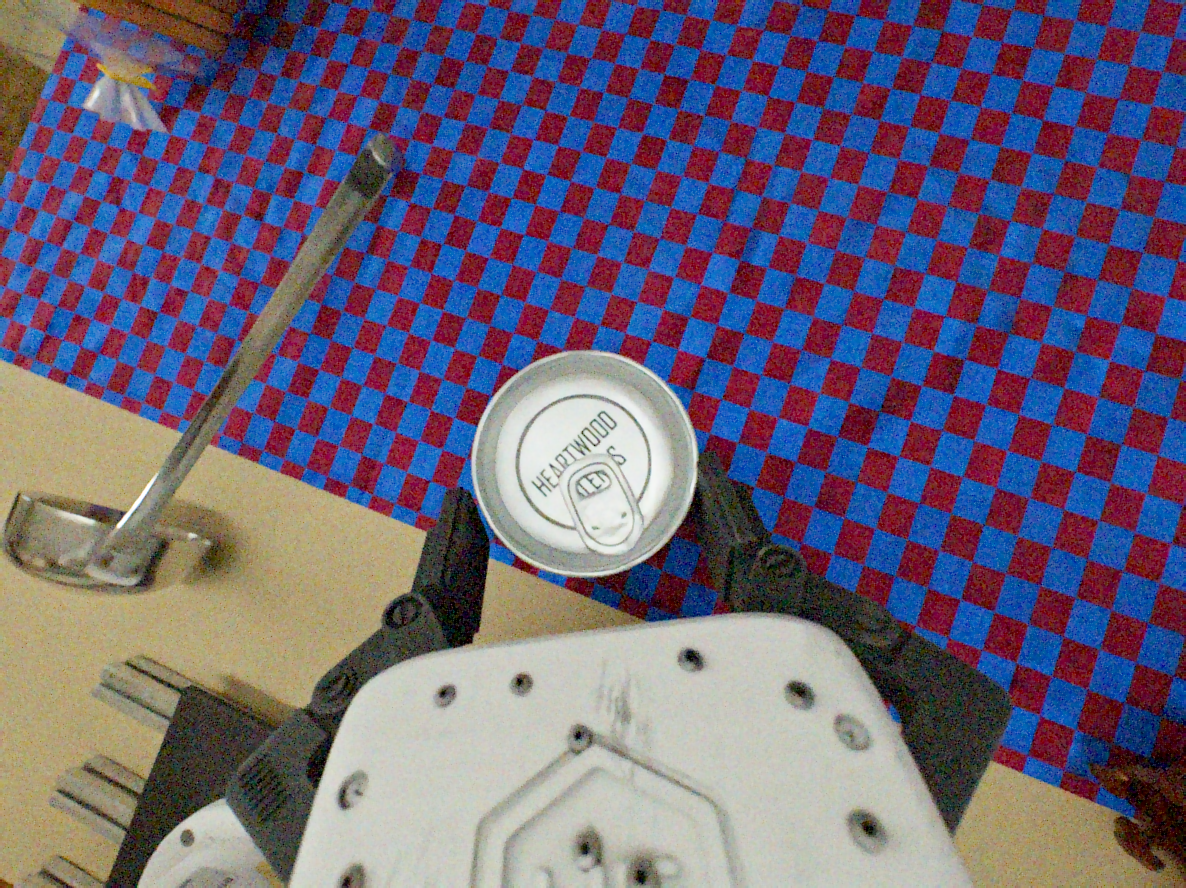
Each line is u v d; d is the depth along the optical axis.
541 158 0.288
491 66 0.299
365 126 0.306
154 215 0.321
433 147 0.298
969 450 0.241
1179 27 0.248
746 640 0.085
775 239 0.265
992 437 0.240
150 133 0.328
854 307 0.255
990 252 0.249
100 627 0.296
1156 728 0.219
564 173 0.285
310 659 0.277
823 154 0.266
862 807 0.065
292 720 0.107
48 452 0.314
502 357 0.279
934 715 0.091
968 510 0.238
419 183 0.297
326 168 0.307
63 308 0.323
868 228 0.259
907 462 0.244
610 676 0.083
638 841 0.065
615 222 0.278
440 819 0.070
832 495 0.247
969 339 0.246
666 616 0.252
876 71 0.267
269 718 0.276
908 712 0.098
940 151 0.258
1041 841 0.222
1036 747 0.225
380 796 0.074
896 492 0.244
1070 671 0.226
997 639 0.231
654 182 0.277
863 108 0.265
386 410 0.285
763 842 0.063
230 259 0.310
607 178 0.281
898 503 0.243
